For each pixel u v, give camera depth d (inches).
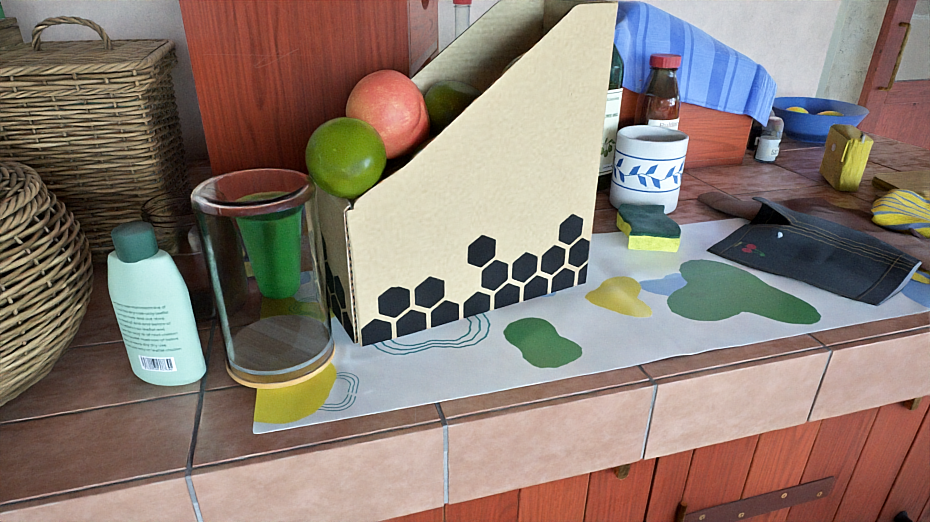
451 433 19.42
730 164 44.73
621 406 21.14
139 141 27.35
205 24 28.37
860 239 29.51
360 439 18.69
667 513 27.89
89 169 27.24
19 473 17.31
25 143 26.05
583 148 24.38
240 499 18.17
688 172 43.08
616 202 36.11
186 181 35.55
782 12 53.99
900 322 24.98
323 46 28.43
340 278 22.77
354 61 28.65
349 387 20.88
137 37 40.95
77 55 27.22
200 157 45.53
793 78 57.47
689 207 36.79
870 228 32.45
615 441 21.89
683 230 33.49
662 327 24.43
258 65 29.06
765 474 28.76
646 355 22.60
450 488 20.54
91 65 25.00
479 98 20.70
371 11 27.57
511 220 23.98
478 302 24.95
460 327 24.33
